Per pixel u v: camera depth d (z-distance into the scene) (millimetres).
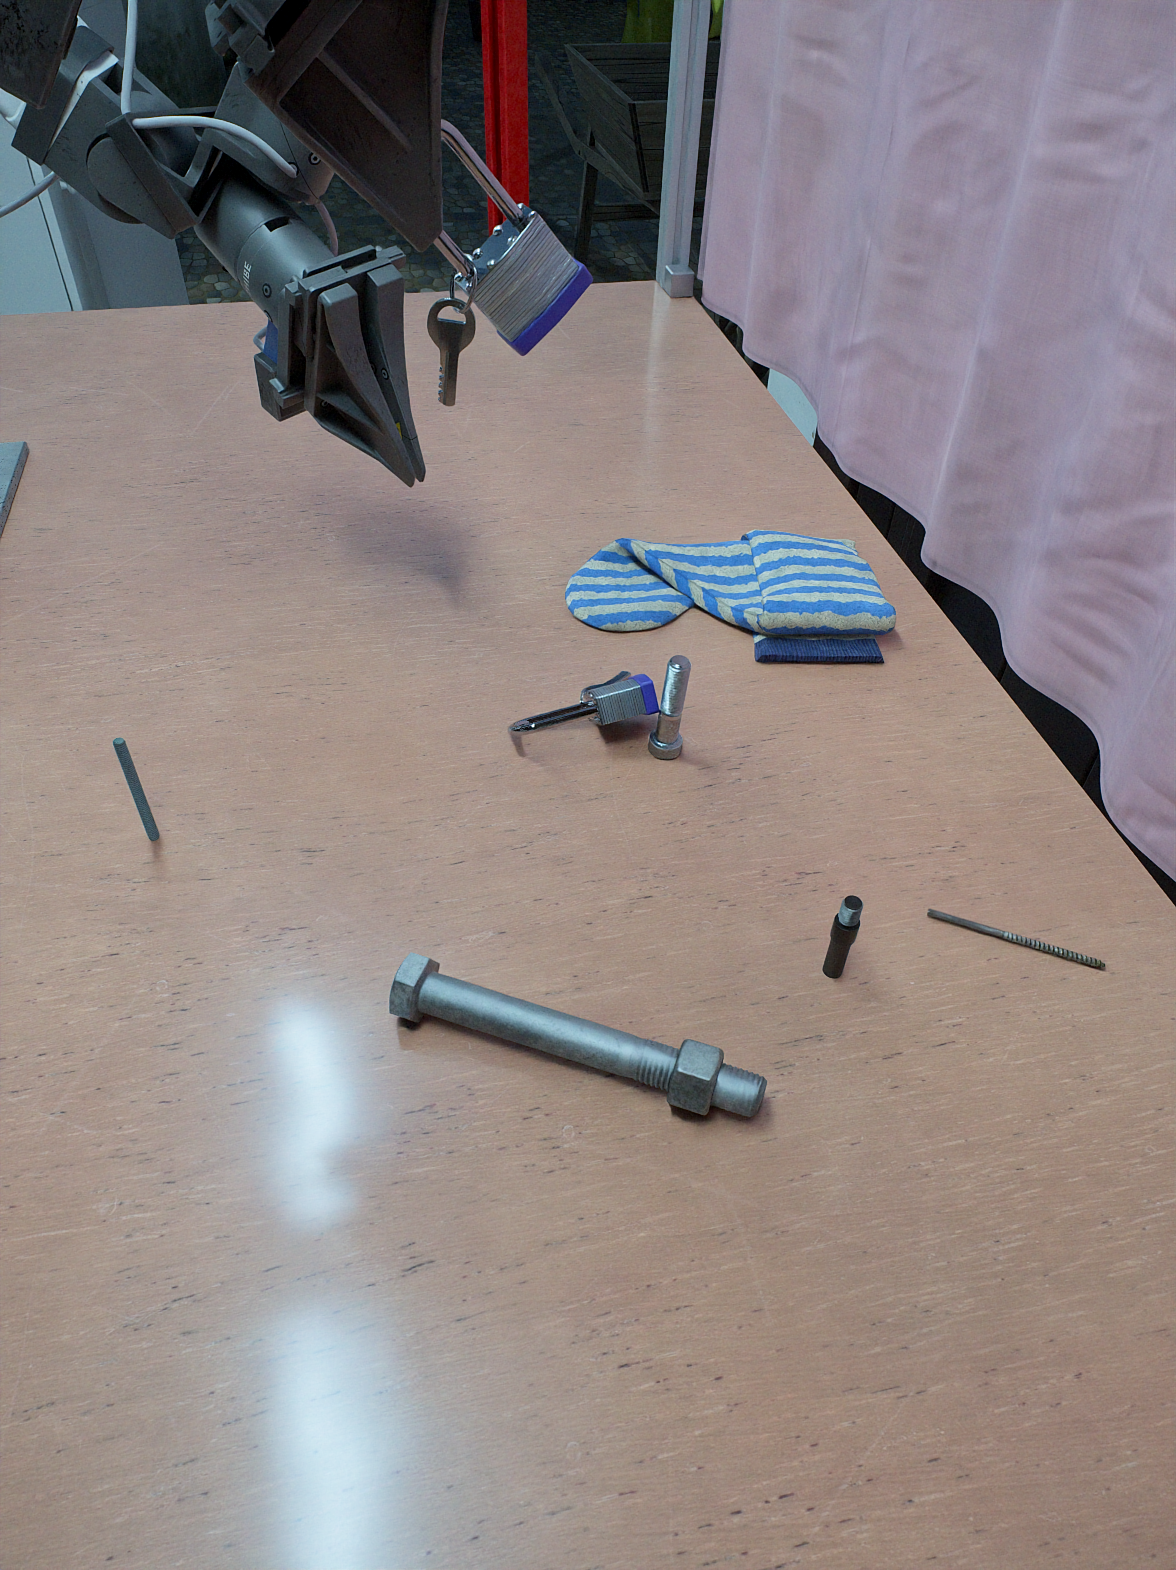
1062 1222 450
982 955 550
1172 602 588
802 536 789
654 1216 448
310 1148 467
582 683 705
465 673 710
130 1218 443
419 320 1152
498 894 573
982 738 674
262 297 659
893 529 1145
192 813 612
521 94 2123
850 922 508
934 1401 399
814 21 884
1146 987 538
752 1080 468
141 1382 398
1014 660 723
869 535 849
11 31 318
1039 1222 450
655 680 709
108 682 695
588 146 3331
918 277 788
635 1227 444
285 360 662
